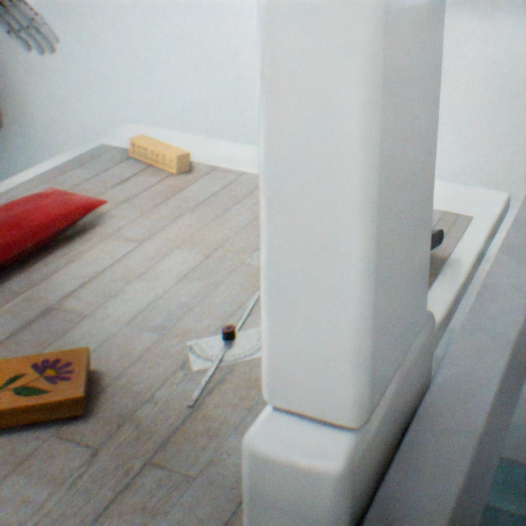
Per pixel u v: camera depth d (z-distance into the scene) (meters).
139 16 1.553
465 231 1.029
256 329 0.797
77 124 1.681
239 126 1.552
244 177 1.147
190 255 0.929
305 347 0.359
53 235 0.922
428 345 0.460
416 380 0.445
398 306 0.387
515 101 1.358
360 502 0.374
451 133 1.412
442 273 0.926
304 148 0.329
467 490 0.407
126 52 1.587
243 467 0.366
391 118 0.335
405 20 0.333
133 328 0.789
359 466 0.364
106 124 1.656
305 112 0.324
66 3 1.600
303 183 0.334
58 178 1.108
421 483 0.392
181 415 0.676
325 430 0.369
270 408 0.381
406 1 0.331
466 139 1.407
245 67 1.509
